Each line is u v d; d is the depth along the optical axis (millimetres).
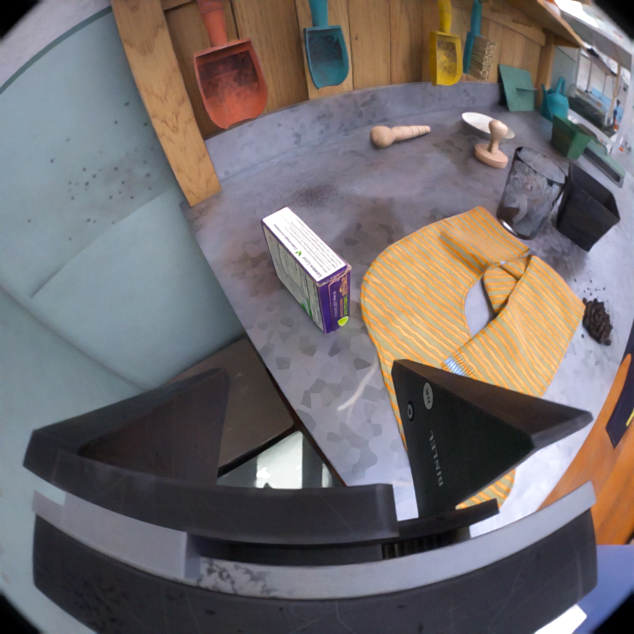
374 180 354
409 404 103
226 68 242
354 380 228
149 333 588
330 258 198
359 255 290
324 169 376
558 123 371
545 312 229
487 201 323
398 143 407
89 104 206
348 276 198
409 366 109
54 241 306
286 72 313
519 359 210
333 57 281
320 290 191
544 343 216
